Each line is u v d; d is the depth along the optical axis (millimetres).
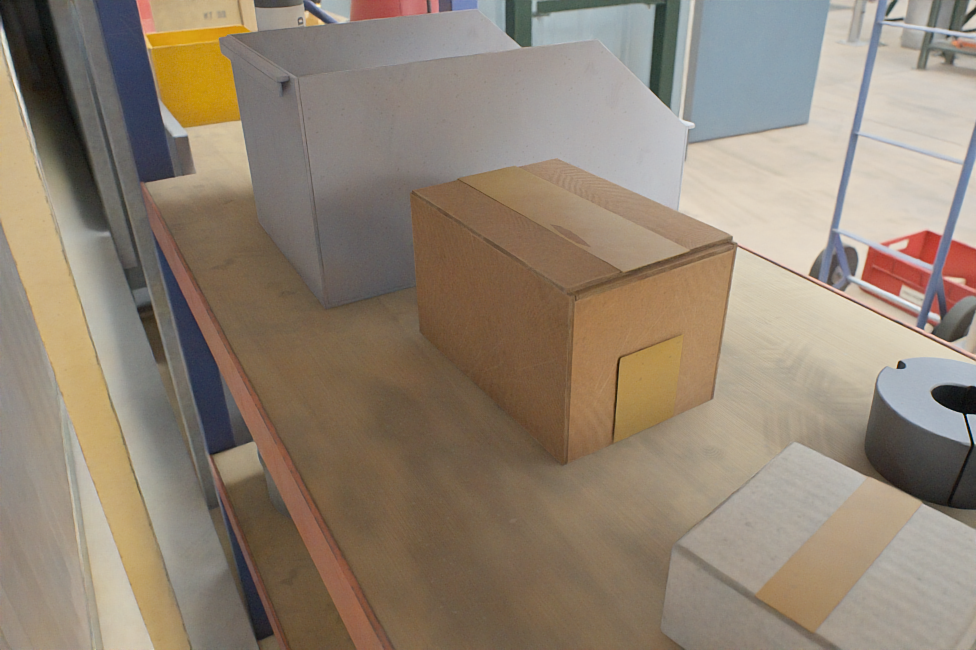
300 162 561
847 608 286
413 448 460
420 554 387
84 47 2267
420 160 593
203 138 1208
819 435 462
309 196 563
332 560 395
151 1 1771
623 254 423
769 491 342
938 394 433
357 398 505
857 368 524
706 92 3970
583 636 343
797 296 614
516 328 448
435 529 402
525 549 389
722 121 4099
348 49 736
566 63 618
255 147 691
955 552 308
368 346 561
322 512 415
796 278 642
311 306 616
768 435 463
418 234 530
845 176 2250
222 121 1285
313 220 572
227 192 848
